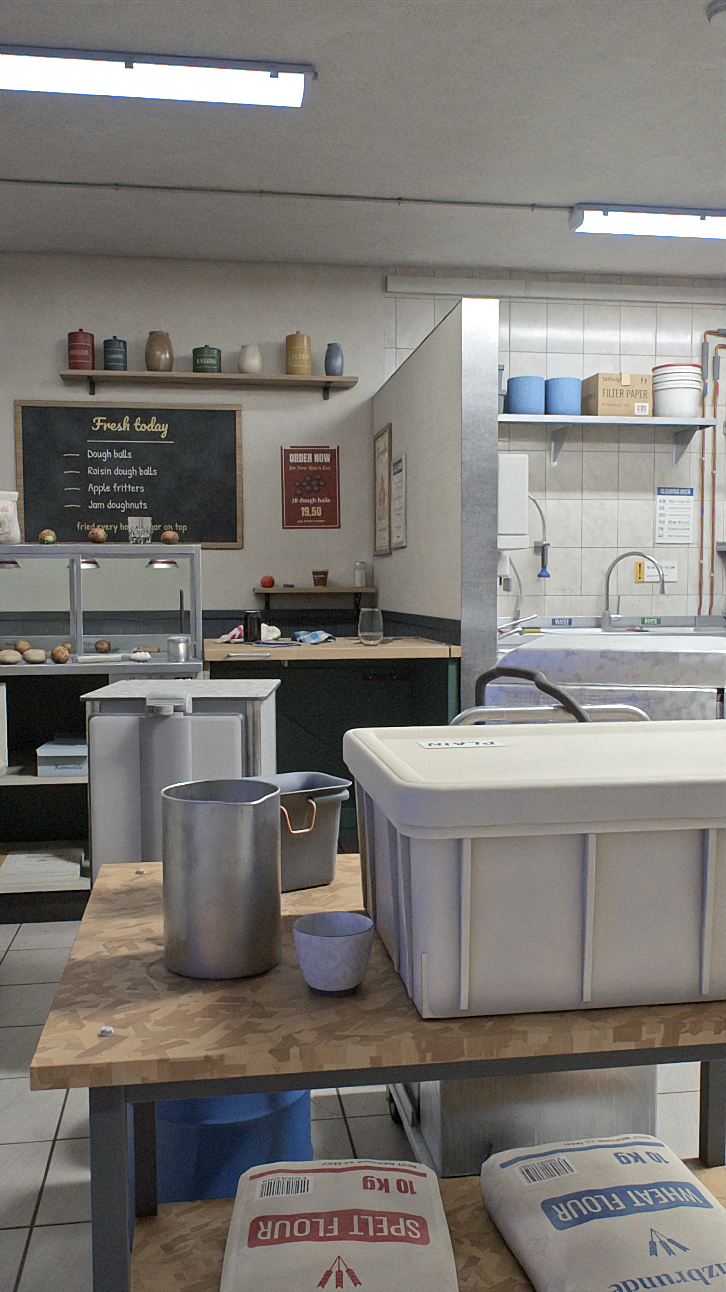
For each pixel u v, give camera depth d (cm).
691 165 415.3
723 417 576.4
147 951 120.5
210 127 379.0
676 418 541.3
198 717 238.8
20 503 524.9
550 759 117.8
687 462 575.2
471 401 363.1
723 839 103.1
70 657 361.1
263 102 340.5
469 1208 156.9
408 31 313.9
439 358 396.5
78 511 529.7
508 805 97.5
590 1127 180.8
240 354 525.0
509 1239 144.4
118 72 324.6
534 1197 143.6
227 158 406.5
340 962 105.3
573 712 173.6
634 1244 132.1
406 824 97.7
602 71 338.9
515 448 560.9
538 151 401.2
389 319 547.0
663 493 573.6
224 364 536.5
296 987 109.5
